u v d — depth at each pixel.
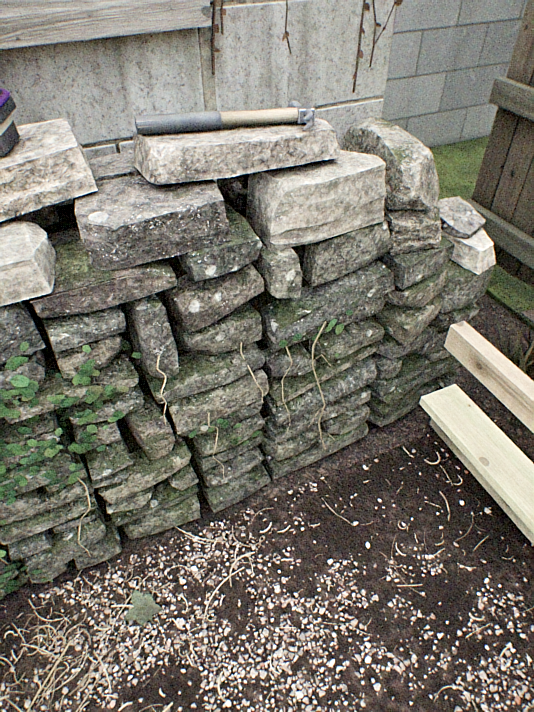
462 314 1.452
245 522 1.381
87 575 1.277
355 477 1.473
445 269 1.299
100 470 1.083
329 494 1.436
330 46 1.123
